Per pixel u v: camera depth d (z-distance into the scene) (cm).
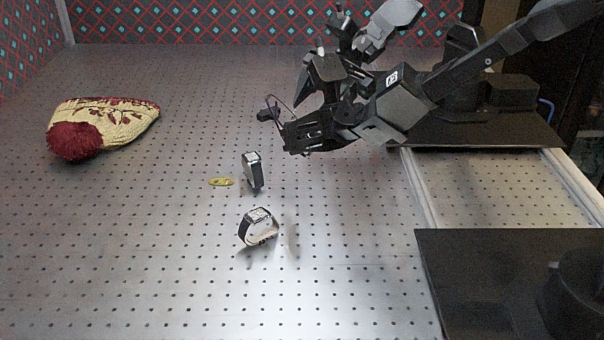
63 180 89.0
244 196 86.3
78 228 78.2
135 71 130.7
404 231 79.5
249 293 68.0
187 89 122.0
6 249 73.9
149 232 77.9
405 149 96.8
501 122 105.9
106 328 62.5
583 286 56.0
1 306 64.9
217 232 78.3
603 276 53.8
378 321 64.5
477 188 89.9
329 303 66.8
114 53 141.1
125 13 142.3
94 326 62.7
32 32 125.7
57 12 139.3
